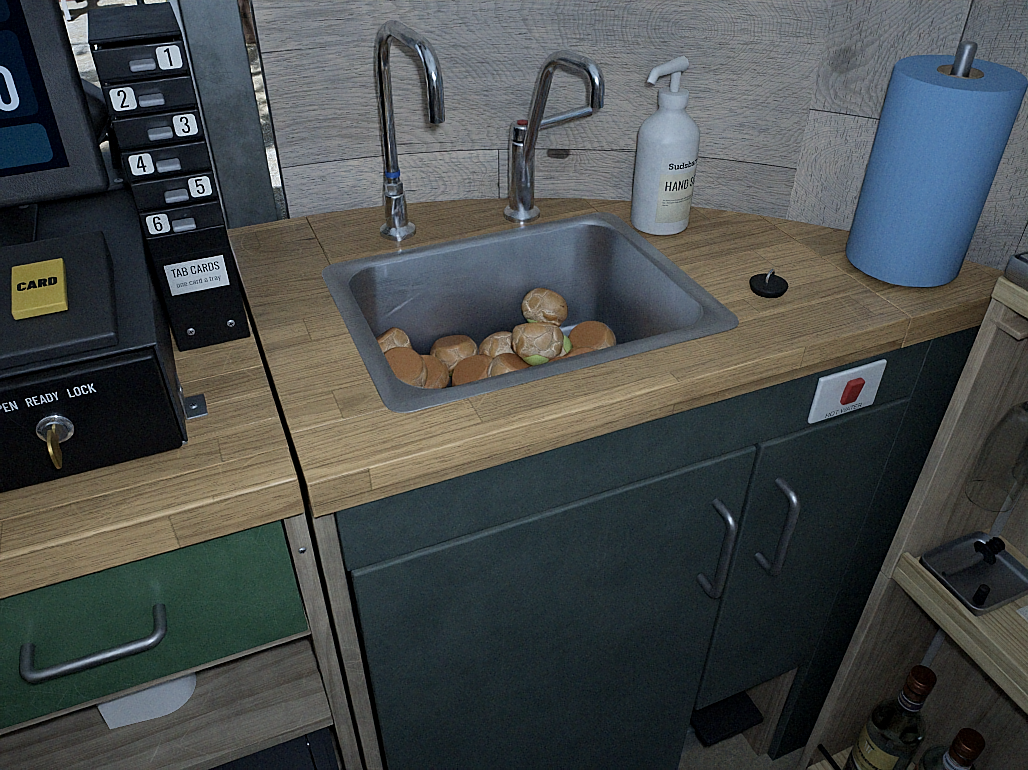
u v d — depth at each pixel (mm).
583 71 796
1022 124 835
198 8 843
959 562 976
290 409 694
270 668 899
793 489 866
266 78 914
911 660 1181
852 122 921
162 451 633
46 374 566
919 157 769
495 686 892
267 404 699
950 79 745
